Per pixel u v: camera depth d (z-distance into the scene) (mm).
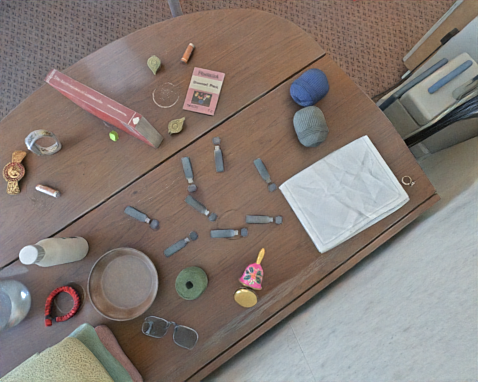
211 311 578
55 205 607
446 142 1192
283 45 666
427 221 630
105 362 493
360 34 1485
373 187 610
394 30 1490
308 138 584
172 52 662
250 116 639
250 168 622
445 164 980
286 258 595
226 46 664
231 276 589
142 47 663
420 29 1492
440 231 545
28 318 574
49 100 643
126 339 569
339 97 647
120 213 606
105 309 562
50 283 584
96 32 1476
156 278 569
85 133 631
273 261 594
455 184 731
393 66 1461
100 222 603
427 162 1204
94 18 1488
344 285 607
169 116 638
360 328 425
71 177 616
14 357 563
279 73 655
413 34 1487
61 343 453
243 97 646
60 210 606
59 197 610
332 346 429
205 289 584
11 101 1418
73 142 628
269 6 1505
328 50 1471
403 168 624
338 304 544
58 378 434
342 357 390
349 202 604
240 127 635
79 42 1467
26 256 460
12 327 571
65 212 605
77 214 605
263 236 601
